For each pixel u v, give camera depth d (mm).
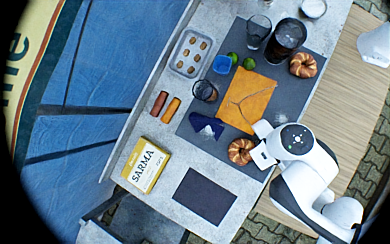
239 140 698
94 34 697
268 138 486
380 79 810
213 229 739
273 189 391
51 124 685
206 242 1559
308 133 366
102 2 669
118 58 890
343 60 844
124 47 911
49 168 760
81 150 973
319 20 731
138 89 1214
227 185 743
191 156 771
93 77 805
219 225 737
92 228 743
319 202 637
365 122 811
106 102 994
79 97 787
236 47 749
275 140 398
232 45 752
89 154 1045
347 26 849
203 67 757
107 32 771
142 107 796
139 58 1089
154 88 812
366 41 774
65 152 854
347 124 824
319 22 731
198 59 777
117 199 975
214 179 752
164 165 740
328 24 725
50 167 764
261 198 859
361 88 823
